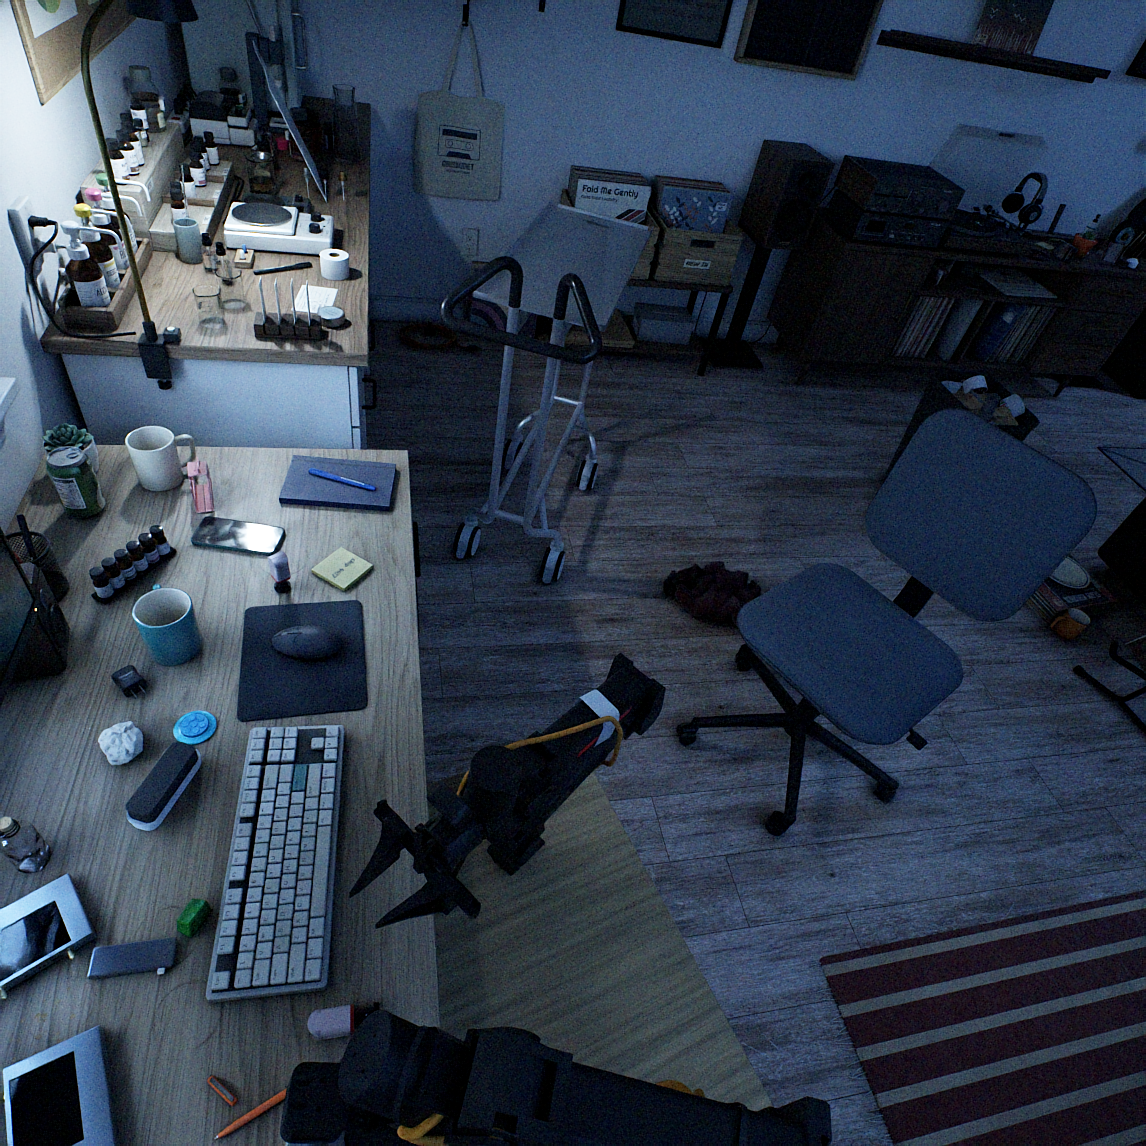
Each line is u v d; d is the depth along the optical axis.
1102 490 3.453
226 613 1.231
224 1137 0.761
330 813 0.994
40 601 1.032
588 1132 0.520
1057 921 1.879
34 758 1.007
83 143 1.689
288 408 1.648
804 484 3.087
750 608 1.813
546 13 2.758
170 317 1.547
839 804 2.025
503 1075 0.529
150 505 1.377
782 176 3.083
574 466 2.917
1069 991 1.757
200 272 1.702
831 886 1.853
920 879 1.906
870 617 1.852
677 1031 0.990
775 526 2.854
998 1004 1.709
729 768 2.050
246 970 0.845
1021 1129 1.535
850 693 1.661
